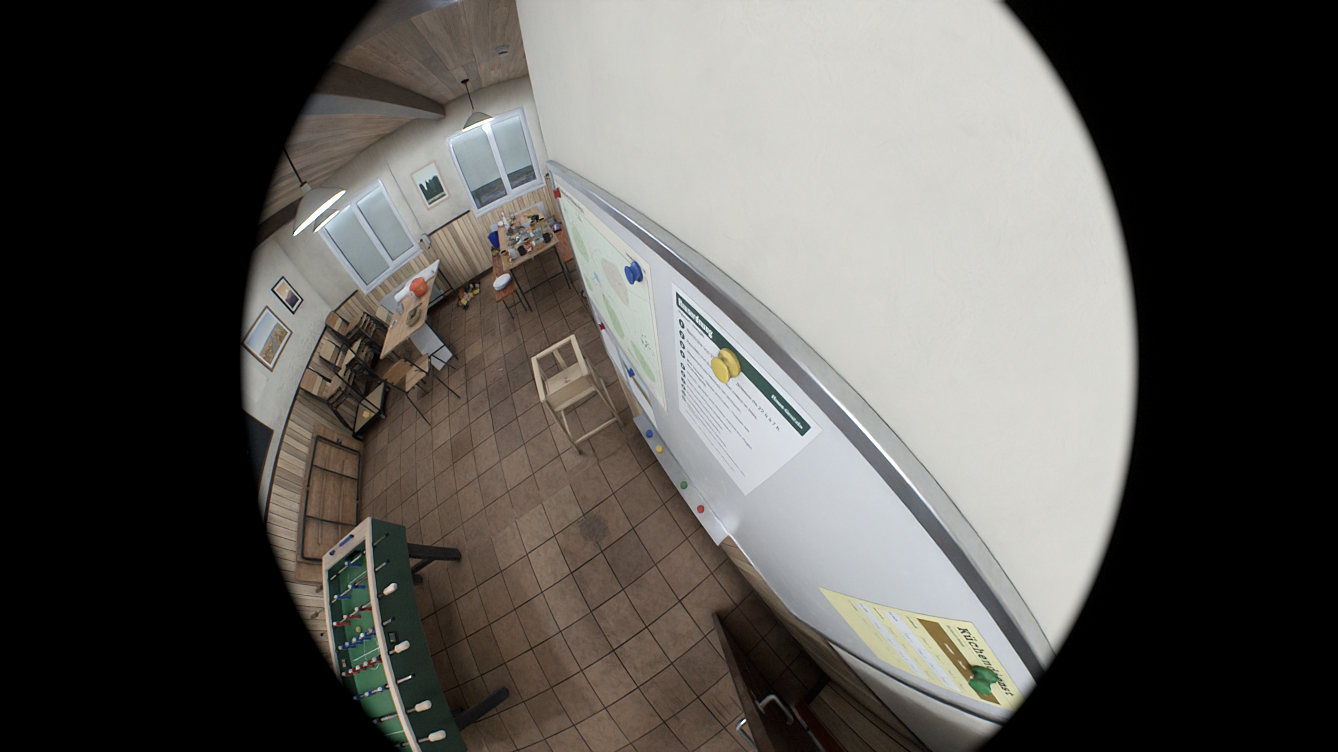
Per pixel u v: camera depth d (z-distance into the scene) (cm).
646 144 20.0
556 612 122.4
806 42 6.3
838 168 9.1
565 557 145.7
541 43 24.9
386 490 141.5
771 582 63.0
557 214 376.1
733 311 19.0
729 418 30.8
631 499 174.4
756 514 40.8
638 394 94.4
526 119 245.8
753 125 11.2
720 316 22.0
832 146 8.7
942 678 10.3
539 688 87.7
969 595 7.8
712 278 20.0
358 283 177.1
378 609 41.9
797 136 9.7
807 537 27.1
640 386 80.4
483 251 319.0
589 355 249.5
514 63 134.1
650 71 14.1
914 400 10.7
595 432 189.5
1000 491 6.7
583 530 158.5
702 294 22.8
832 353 15.0
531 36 26.4
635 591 137.3
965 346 7.3
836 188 9.7
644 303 37.9
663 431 85.3
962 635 8.2
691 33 9.7
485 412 206.8
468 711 46.9
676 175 19.2
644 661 109.7
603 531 159.4
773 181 12.4
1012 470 6.0
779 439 22.8
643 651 113.7
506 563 135.7
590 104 23.9
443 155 192.2
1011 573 5.7
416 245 231.8
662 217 24.5
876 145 7.1
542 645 106.8
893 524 13.4
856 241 10.3
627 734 77.5
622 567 146.1
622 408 217.4
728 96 11.2
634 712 87.8
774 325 17.2
